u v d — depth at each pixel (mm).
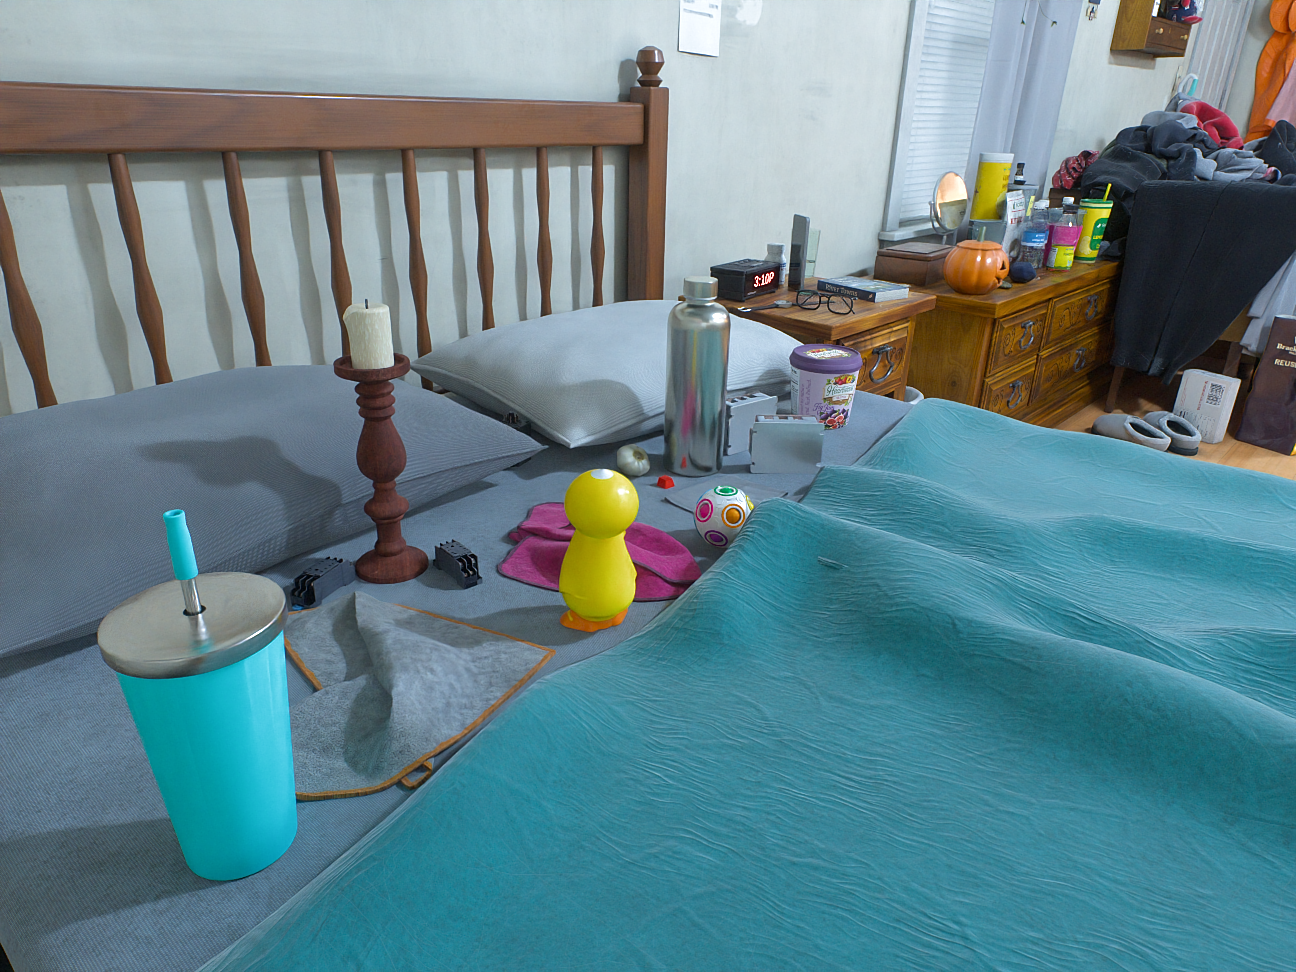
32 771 647
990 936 527
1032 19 2853
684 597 832
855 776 648
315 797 627
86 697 726
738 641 793
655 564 908
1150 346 2933
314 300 1436
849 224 2595
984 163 2787
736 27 1994
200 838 543
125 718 701
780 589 854
